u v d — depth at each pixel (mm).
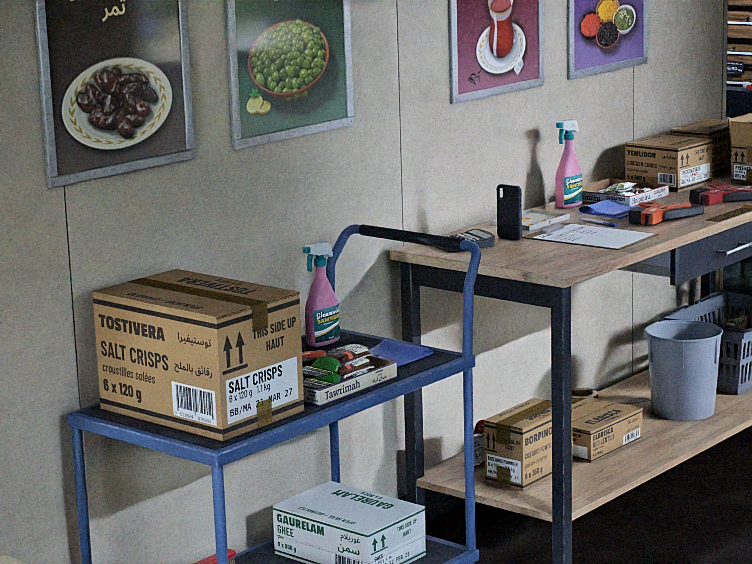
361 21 4833
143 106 4260
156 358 4021
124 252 4285
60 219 4120
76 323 4199
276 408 4053
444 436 5376
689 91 6205
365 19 4845
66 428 4219
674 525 5288
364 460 5097
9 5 3927
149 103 4274
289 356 4063
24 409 4113
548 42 5517
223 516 3903
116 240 4260
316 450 4929
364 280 4989
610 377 6058
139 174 4289
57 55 4040
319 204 4802
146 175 4306
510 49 5359
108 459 4335
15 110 3978
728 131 5980
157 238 4362
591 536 5225
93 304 4128
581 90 5691
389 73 4952
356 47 4832
